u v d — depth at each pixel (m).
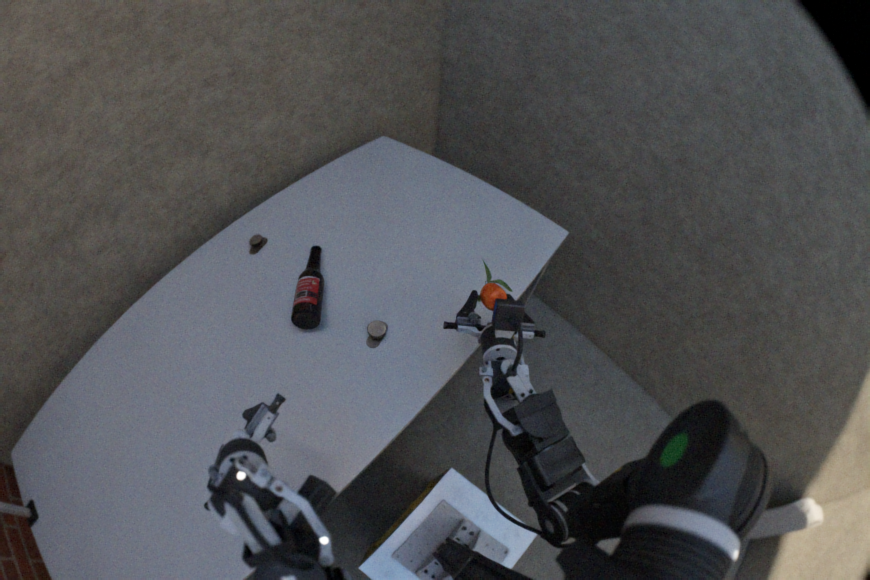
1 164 0.279
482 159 1.312
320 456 0.579
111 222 0.629
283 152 0.919
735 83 0.318
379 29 0.763
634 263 1.060
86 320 0.716
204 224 0.884
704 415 0.159
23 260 0.453
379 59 0.868
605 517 0.247
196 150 0.698
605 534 0.253
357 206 0.887
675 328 1.046
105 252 0.663
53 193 0.443
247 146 0.809
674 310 1.008
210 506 0.242
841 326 0.302
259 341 0.692
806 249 0.375
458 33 0.884
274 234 0.845
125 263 0.738
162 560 0.462
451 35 0.910
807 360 0.488
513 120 1.053
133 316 0.736
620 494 0.231
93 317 0.734
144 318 0.731
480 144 1.258
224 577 0.461
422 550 0.721
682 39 0.358
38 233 0.460
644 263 1.019
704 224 0.708
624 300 1.207
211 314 0.728
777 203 0.415
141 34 0.354
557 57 0.722
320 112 0.898
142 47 0.381
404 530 0.756
